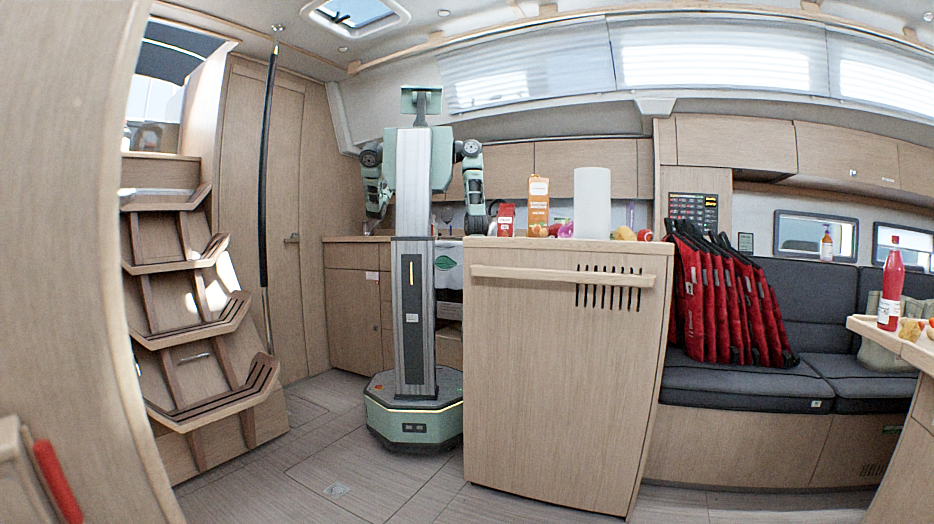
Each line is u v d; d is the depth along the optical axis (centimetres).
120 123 28.0
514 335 110.1
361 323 220.6
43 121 18.0
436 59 178.6
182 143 169.6
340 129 223.3
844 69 89.2
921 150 86.1
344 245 219.1
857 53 80.8
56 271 23.1
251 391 129.8
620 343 96.6
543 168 204.7
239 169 165.2
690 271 121.2
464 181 152.3
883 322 63.4
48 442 18.1
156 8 85.2
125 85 27.0
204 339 129.2
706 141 146.0
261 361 141.3
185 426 96.0
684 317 142.3
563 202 219.7
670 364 127.7
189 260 130.0
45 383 21.0
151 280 117.9
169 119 184.8
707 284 117.7
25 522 10.6
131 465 30.8
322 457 137.1
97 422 27.2
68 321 24.7
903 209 119.6
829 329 122.8
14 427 14.2
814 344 126.6
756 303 108.9
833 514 73.9
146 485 32.3
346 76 203.0
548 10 129.6
